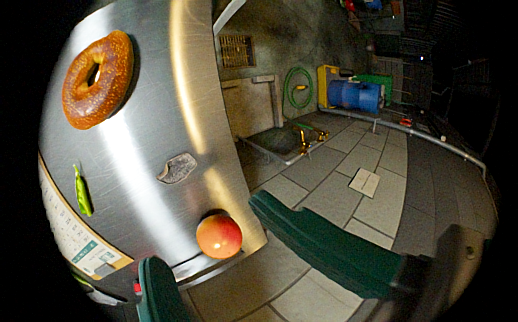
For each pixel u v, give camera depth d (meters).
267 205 0.056
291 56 1.163
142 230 0.111
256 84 1.018
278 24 0.914
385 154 0.677
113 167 0.076
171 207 0.142
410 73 2.024
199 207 0.174
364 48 2.518
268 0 0.721
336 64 1.746
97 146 0.055
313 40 1.265
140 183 0.106
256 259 0.314
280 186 0.591
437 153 0.537
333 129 1.104
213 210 0.193
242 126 1.076
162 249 0.137
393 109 1.782
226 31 0.695
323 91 1.552
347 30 1.704
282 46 1.051
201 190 0.170
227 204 0.209
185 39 0.091
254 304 0.186
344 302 0.154
